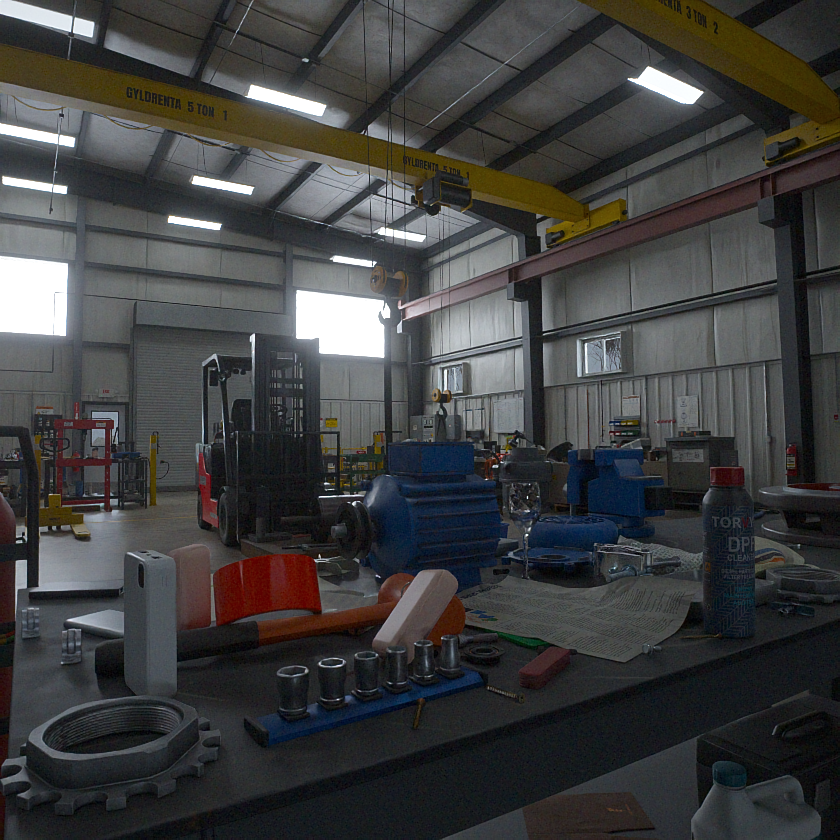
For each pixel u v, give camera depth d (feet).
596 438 44.228
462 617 2.126
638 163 42.063
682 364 38.971
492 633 2.146
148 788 1.198
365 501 3.032
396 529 2.747
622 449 4.654
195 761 1.282
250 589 2.007
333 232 60.375
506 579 3.012
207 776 1.265
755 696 2.204
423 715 1.558
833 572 2.758
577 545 3.621
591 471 4.886
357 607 2.398
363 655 1.633
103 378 49.864
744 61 24.165
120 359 50.573
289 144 31.248
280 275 57.889
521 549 3.501
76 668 1.893
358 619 2.135
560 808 4.278
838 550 3.780
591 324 45.494
